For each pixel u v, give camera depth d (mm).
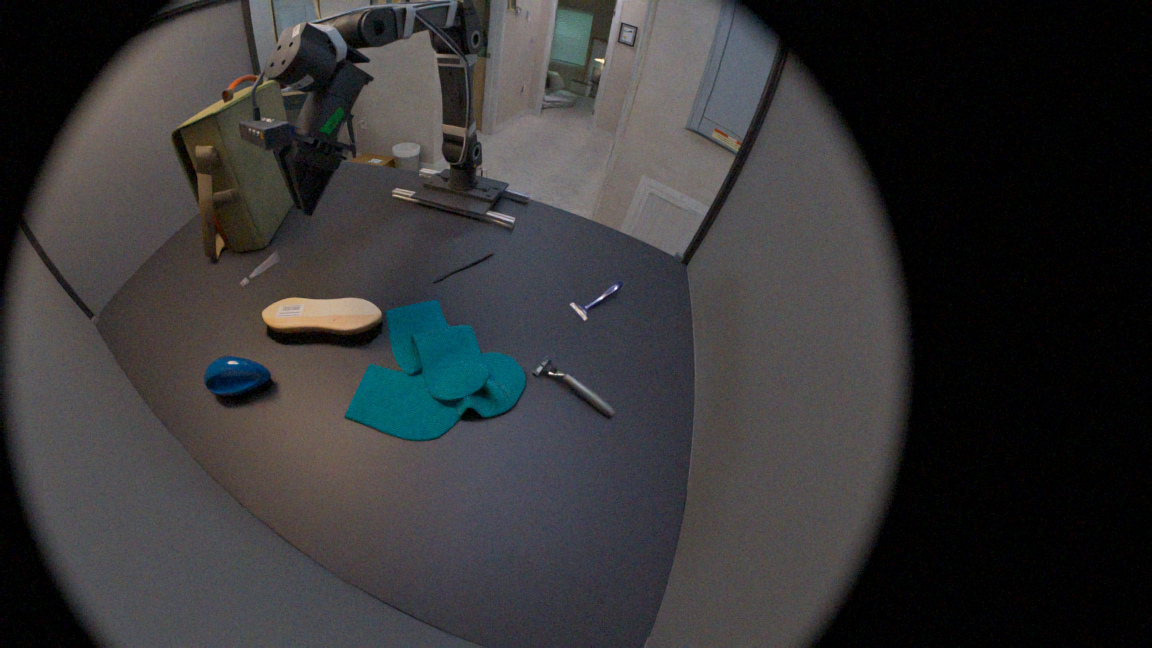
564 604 312
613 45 2338
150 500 155
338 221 697
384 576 330
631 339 534
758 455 260
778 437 235
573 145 3012
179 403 432
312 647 129
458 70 438
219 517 248
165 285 592
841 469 128
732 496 278
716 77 585
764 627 126
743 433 305
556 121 3573
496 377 476
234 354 490
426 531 364
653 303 588
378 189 782
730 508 272
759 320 332
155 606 69
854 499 100
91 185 375
